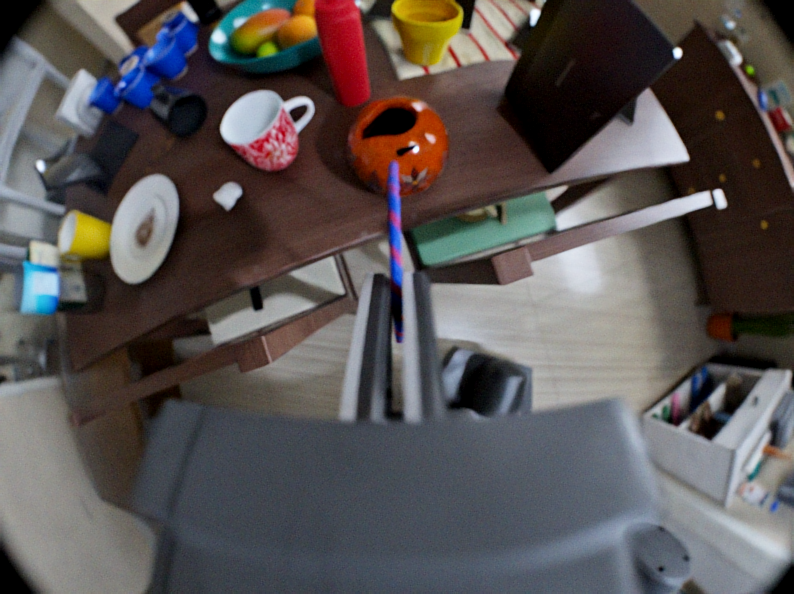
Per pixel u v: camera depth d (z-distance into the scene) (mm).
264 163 309
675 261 1117
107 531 709
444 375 923
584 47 177
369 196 347
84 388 641
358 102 346
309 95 355
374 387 58
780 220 434
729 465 456
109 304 340
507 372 755
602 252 1114
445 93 355
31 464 447
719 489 478
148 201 340
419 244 657
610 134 355
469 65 358
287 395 1086
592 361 1093
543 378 1090
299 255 344
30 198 454
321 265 655
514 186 349
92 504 719
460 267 299
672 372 1089
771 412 426
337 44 231
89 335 337
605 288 1108
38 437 564
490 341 1096
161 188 332
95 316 339
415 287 89
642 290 1108
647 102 361
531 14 359
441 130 253
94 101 280
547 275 1108
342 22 201
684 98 685
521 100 327
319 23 200
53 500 477
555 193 1125
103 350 336
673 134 358
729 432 525
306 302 651
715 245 849
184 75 360
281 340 231
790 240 404
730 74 381
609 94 186
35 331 1082
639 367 1091
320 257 351
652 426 926
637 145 355
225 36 297
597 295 1106
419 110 236
